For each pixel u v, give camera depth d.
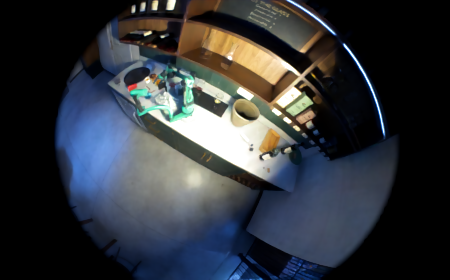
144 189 1.327
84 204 0.628
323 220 0.641
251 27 0.470
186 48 0.610
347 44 0.155
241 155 1.037
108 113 1.398
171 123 0.916
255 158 1.076
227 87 1.055
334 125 0.791
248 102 1.032
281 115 0.731
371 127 0.436
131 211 1.099
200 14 0.376
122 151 1.363
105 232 0.648
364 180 0.458
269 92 0.758
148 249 0.903
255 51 0.640
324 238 0.481
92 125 1.172
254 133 1.175
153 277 0.551
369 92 0.296
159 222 1.215
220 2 0.324
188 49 0.639
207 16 0.435
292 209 1.099
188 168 1.693
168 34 0.598
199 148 1.080
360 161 0.584
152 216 1.213
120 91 0.805
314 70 0.545
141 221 1.101
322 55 0.291
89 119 1.151
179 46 0.537
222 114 1.112
